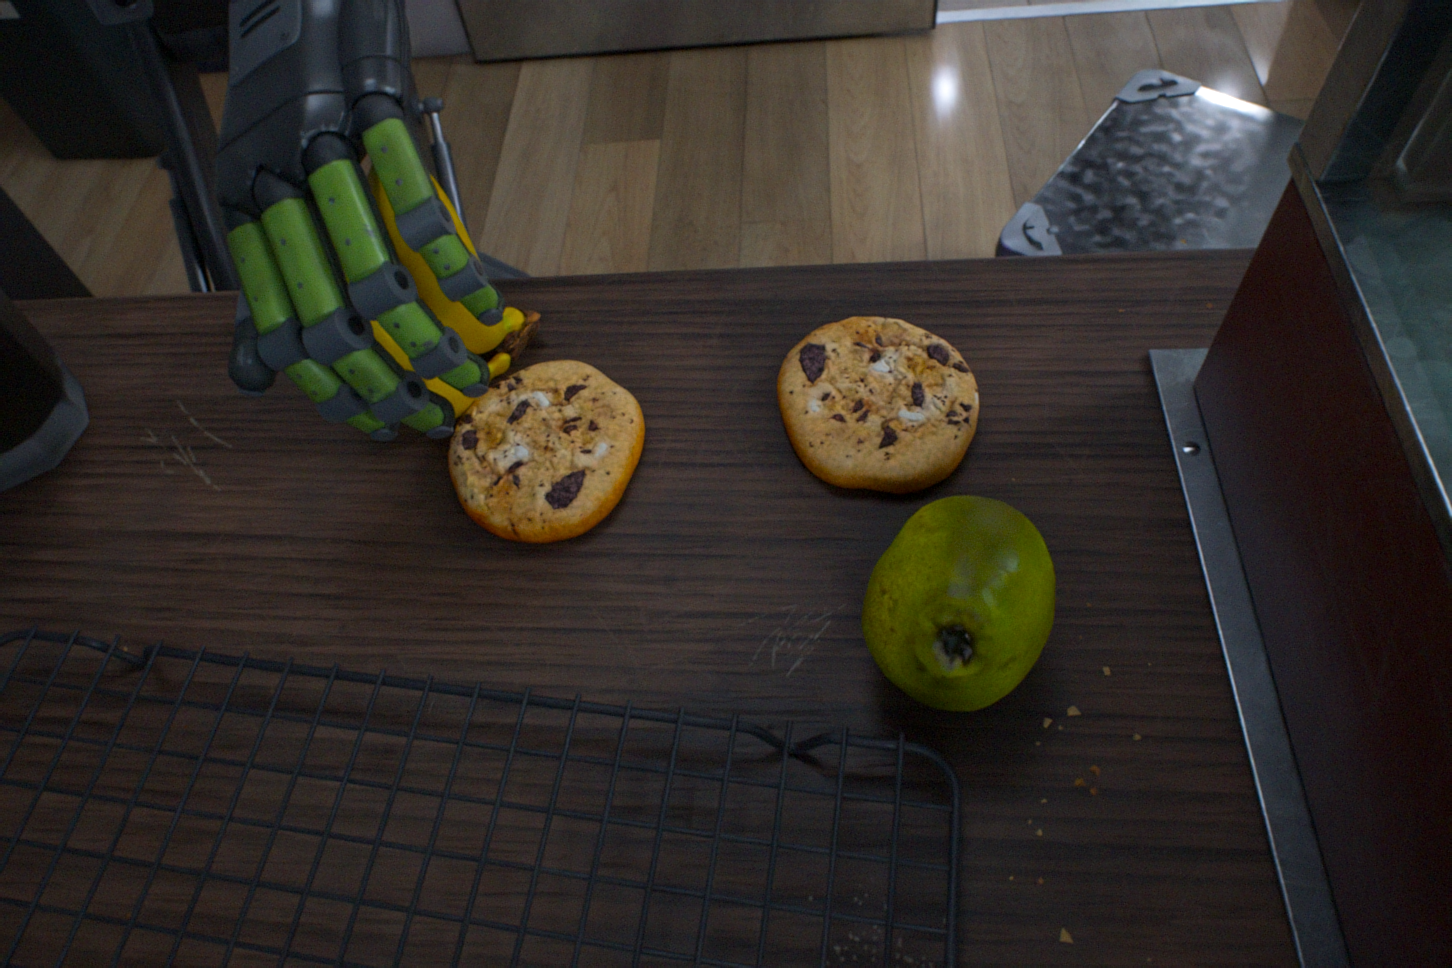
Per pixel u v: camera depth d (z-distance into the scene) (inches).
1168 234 47.38
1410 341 10.79
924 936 12.36
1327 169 11.98
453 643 15.24
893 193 70.71
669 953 11.85
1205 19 77.72
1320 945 11.75
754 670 14.50
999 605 11.66
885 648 12.51
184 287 73.17
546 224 72.73
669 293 18.73
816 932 12.51
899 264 18.52
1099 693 13.79
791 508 15.92
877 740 12.98
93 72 75.02
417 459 17.22
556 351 18.24
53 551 16.97
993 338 17.35
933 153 72.55
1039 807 13.05
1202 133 50.88
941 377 16.23
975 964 12.13
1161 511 15.21
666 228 71.17
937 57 78.55
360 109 12.18
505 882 13.23
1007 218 68.25
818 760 13.69
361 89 12.15
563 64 83.18
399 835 13.72
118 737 14.95
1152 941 12.06
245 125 12.72
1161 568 14.70
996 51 78.21
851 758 13.66
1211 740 13.28
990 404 16.61
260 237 12.92
